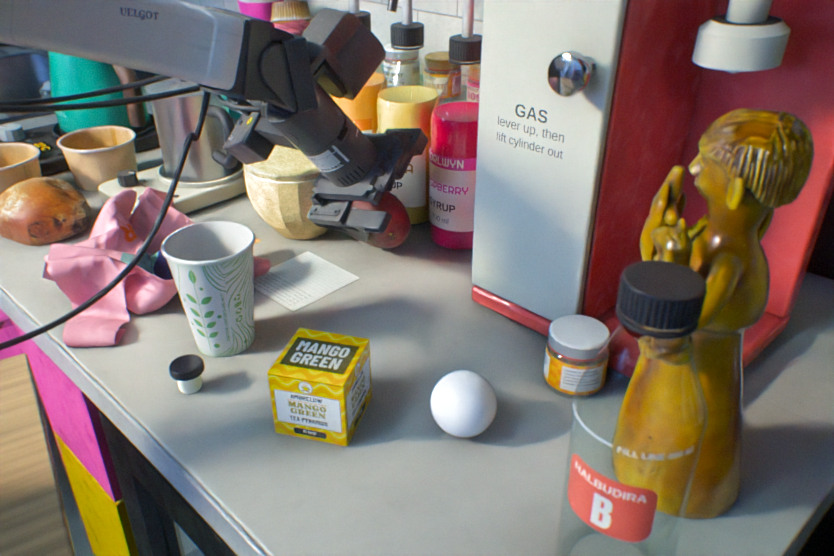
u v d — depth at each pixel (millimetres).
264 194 810
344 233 877
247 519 503
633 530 399
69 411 868
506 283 681
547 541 482
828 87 566
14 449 606
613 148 567
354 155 689
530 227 633
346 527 494
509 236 655
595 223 597
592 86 538
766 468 538
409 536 487
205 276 608
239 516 505
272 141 726
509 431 572
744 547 479
